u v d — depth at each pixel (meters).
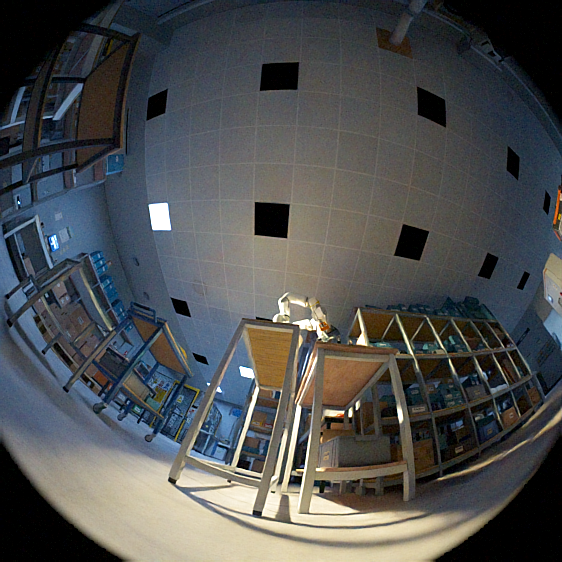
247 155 2.351
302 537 0.100
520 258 1.717
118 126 0.437
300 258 3.061
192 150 2.390
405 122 1.592
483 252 2.113
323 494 0.684
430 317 1.862
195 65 1.476
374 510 0.213
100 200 2.946
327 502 0.433
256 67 1.525
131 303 1.163
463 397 0.857
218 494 0.339
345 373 1.113
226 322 4.259
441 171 1.786
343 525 0.143
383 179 2.150
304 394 1.290
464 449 0.445
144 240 3.515
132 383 0.870
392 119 1.633
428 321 1.817
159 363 1.564
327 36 1.002
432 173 1.859
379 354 0.964
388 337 2.199
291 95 1.757
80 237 2.600
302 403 1.457
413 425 0.969
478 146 1.250
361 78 1.382
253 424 2.019
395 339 2.197
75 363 1.119
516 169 0.958
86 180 2.321
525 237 1.451
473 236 2.067
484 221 1.848
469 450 0.409
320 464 0.650
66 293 2.166
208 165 2.501
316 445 0.531
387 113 1.604
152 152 2.445
